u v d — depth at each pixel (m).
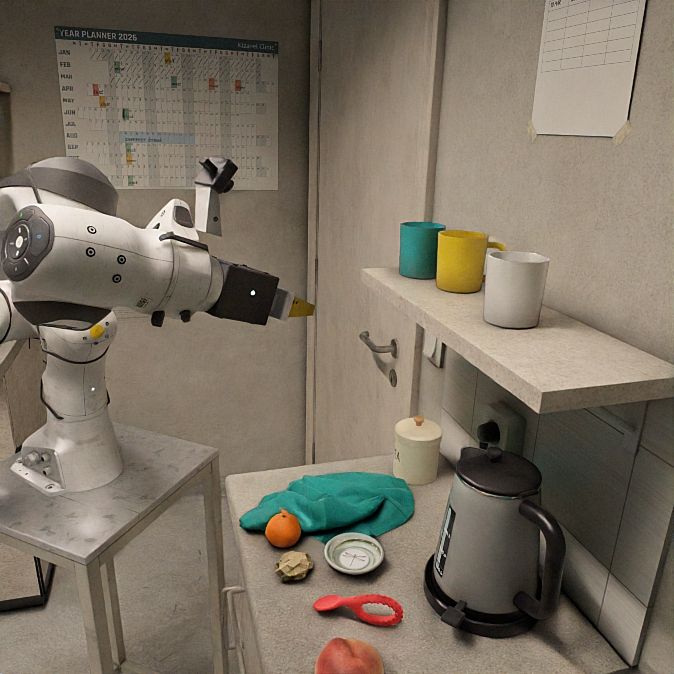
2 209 0.630
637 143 0.721
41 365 2.158
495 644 0.801
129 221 2.184
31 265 0.496
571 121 0.831
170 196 2.198
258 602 0.863
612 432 0.781
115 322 1.025
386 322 1.599
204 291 0.606
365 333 1.635
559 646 0.800
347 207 1.869
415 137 1.340
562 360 0.676
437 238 1.022
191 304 0.605
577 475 0.856
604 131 0.771
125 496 1.102
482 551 0.796
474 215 1.117
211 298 0.632
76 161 0.613
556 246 0.887
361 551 0.965
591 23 0.777
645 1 0.687
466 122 1.122
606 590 0.810
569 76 0.827
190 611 1.992
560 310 0.888
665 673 0.728
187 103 2.112
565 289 0.873
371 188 1.644
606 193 0.778
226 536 2.374
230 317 0.656
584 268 0.830
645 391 0.631
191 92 2.105
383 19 1.477
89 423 1.098
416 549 0.986
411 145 1.364
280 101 2.203
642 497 0.736
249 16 2.082
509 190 0.998
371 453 1.796
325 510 1.004
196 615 1.976
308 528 1.005
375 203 1.621
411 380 1.411
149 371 2.385
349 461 1.249
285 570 0.895
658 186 0.695
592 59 0.780
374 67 1.560
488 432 0.991
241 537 1.003
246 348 2.474
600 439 0.805
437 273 0.974
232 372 2.489
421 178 1.295
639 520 0.743
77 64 1.976
